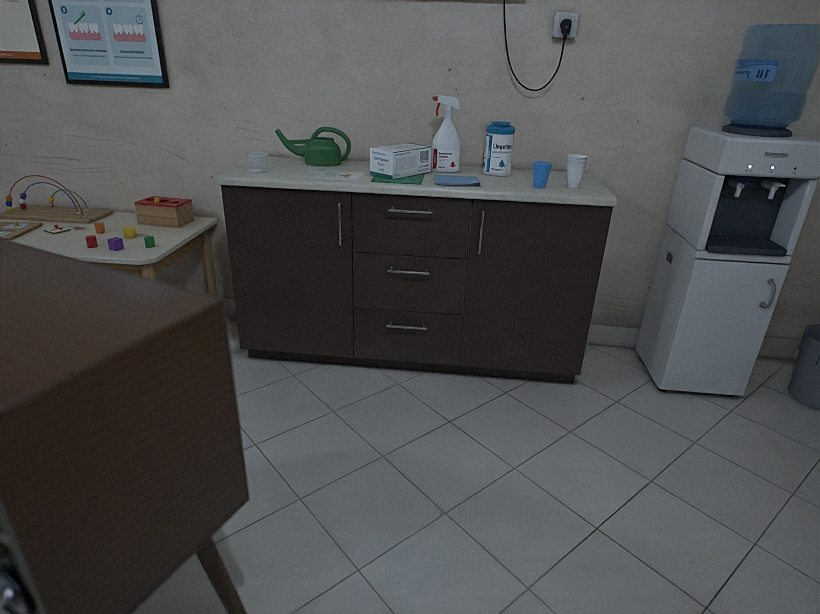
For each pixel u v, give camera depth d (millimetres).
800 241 2177
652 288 2229
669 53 1941
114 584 775
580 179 1847
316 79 2094
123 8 2040
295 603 1251
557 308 1946
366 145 2183
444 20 1966
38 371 647
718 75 1955
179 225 2215
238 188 1871
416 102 2095
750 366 2007
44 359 672
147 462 782
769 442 1850
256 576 1312
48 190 2401
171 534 860
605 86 2006
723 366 2018
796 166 1699
